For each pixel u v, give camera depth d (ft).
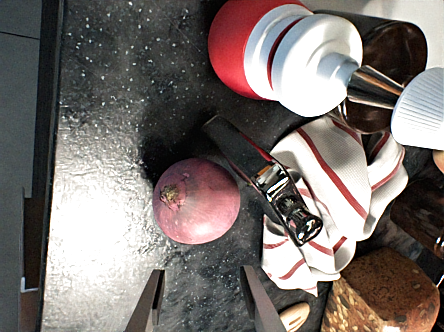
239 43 0.702
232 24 0.715
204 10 0.834
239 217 1.238
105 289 1.107
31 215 1.712
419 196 1.616
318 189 1.225
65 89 0.774
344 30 0.616
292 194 0.747
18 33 3.110
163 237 1.116
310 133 1.146
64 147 0.834
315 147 1.128
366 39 0.766
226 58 0.739
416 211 1.597
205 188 0.837
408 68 0.829
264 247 1.318
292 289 1.647
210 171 0.878
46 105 1.982
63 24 0.717
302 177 1.249
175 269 1.212
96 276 1.065
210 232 0.858
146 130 0.912
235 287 1.427
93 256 1.025
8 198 3.760
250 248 1.351
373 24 0.782
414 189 1.650
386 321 1.474
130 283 1.145
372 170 1.286
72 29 0.726
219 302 1.425
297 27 0.604
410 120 0.452
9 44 3.118
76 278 1.034
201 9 0.829
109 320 1.181
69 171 0.868
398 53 0.791
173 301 1.288
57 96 0.777
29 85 3.344
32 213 1.727
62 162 0.849
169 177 0.860
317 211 1.253
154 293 0.455
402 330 1.466
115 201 0.970
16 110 3.394
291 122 1.136
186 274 1.251
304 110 0.664
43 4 2.575
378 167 1.284
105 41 0.766
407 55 0.809
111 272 1.085
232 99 0.989
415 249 2.095
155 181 1.000
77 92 0.789
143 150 0.936
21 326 1.436
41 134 2.314
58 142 0.822
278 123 1.113
